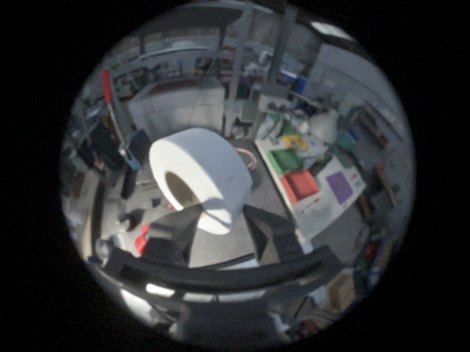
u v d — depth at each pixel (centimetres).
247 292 5.1
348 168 77.7
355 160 76.7
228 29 218.2
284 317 20.5
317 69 192.7
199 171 9.1
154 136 53.3
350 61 95.1
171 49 26.8
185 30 177.6
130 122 107.1
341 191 59.1
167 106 42.9
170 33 165.6
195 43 241.5
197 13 13.2
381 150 113.6
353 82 119.7
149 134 50.7
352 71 107.7
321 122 33.0
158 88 42.4
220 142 11.8
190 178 10.4
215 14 16.1
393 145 82.2
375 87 76.1
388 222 91.7
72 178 19.0
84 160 15.6
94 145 18.9
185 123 55.0
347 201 55.7
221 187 9.5
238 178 11.5
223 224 12.3
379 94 75.3
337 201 54.4
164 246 5.2
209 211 12.1
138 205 36.9
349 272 67.6
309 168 63.1
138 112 38.0
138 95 37.3
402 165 65.7
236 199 10.7
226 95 182.0
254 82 186.3
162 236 5.6
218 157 10.5
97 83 125.8
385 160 107.3
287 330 35.7
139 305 14.8
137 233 30.7
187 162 9.2
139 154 32.4
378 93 76.5
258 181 53.7
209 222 14.0
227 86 166.8
